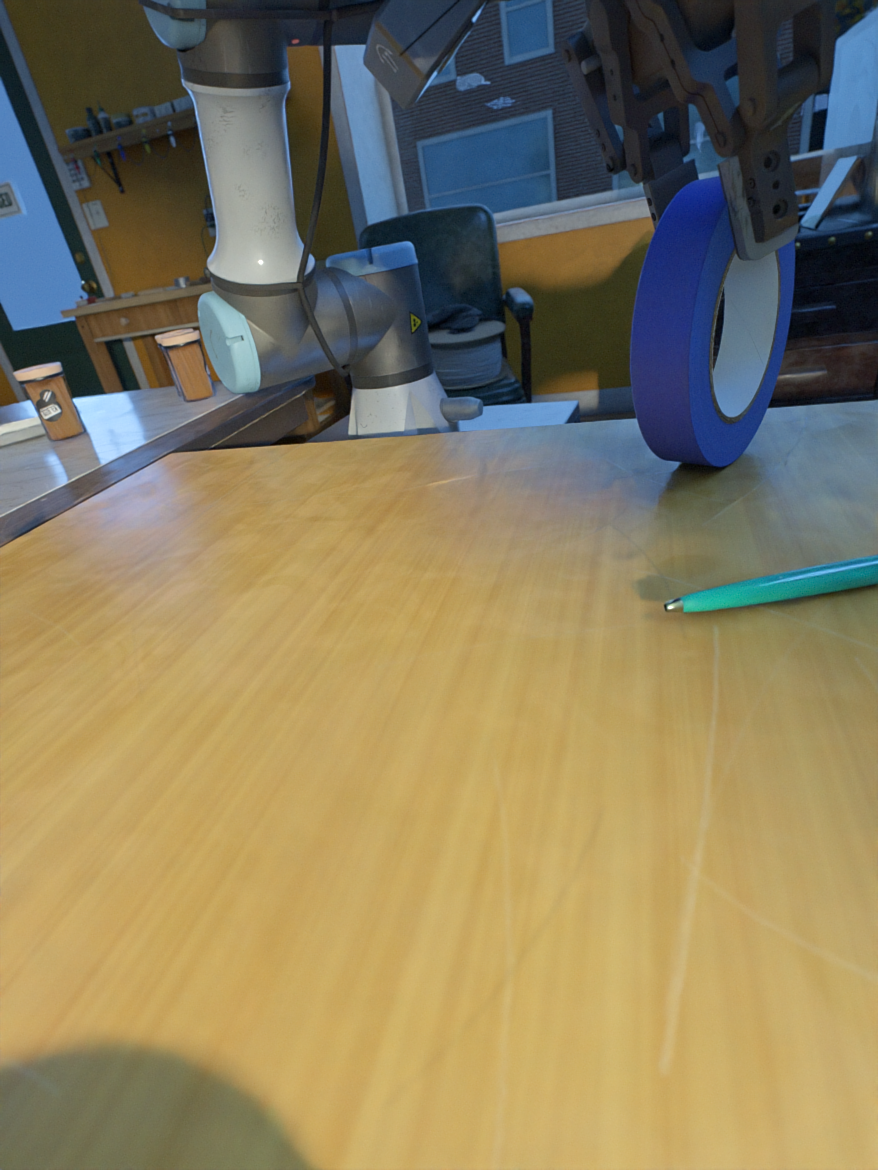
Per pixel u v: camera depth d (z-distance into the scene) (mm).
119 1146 102
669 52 212
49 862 156
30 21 2775
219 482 414
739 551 231
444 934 124
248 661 221
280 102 442
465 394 1885
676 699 170
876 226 1158
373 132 2858
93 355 3008
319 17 410
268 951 126
